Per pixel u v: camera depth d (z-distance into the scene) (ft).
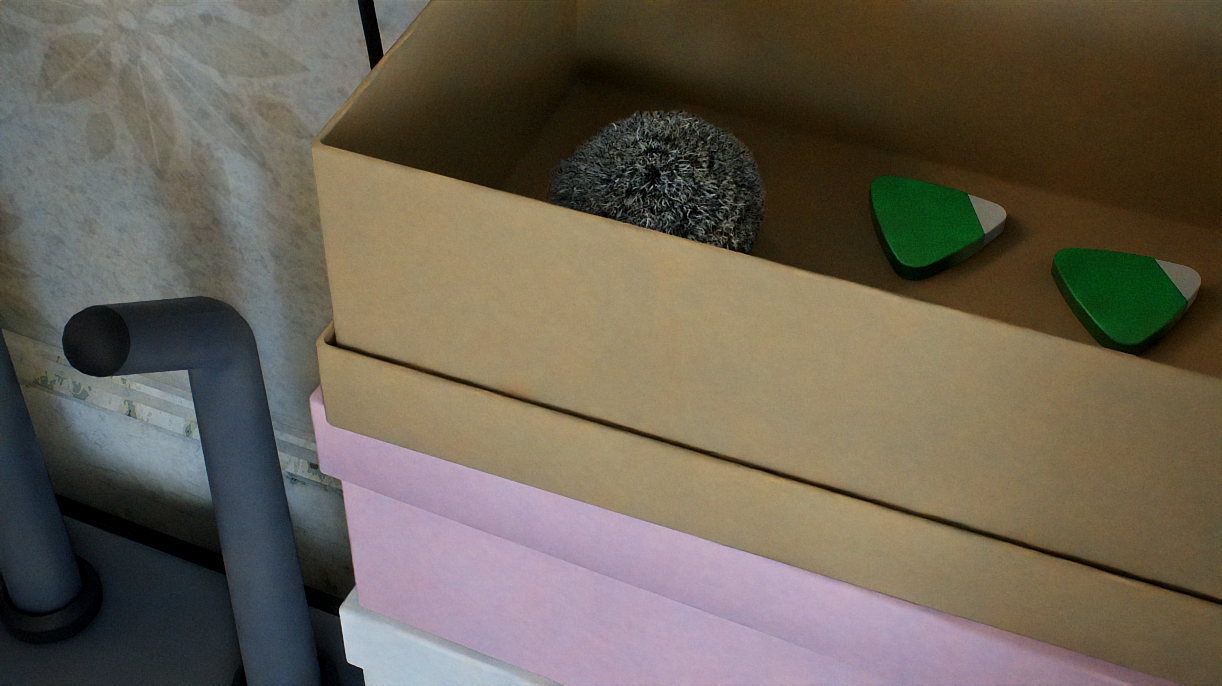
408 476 2.025
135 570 3.294
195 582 3.276
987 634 1.792
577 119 2.334
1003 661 1.801
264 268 3.113
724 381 1.734
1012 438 1.645
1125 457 1.609
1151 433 1.581
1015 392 1.608
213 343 2.434
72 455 3.647
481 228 1.723
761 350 1.690
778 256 2.148
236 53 2.809
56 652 3.164
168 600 3.246
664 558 1.925
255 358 2.556
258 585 2.821
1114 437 1.599
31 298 3.451
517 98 2.208
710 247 1.636
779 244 2.163
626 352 1.759
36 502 3.008
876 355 1.641
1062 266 2.103
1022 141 2.202
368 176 1.734
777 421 1.743
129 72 2.935
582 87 2.383
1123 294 2.070
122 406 3.446
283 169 2.934
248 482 2.670
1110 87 2.110
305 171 2.916
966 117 2.210
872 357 1.644
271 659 2.944
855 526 1.774
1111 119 2.137
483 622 2.176
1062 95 2.141
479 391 1.857
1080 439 1.615
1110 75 2.100
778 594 1.883
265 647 2.923
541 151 2.287
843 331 1.637
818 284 1.612
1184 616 1.686
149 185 3.096
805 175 2.256
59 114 3.073
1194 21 2.018
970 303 2.092
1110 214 2.207
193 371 2.531
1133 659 1.749
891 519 1.748
